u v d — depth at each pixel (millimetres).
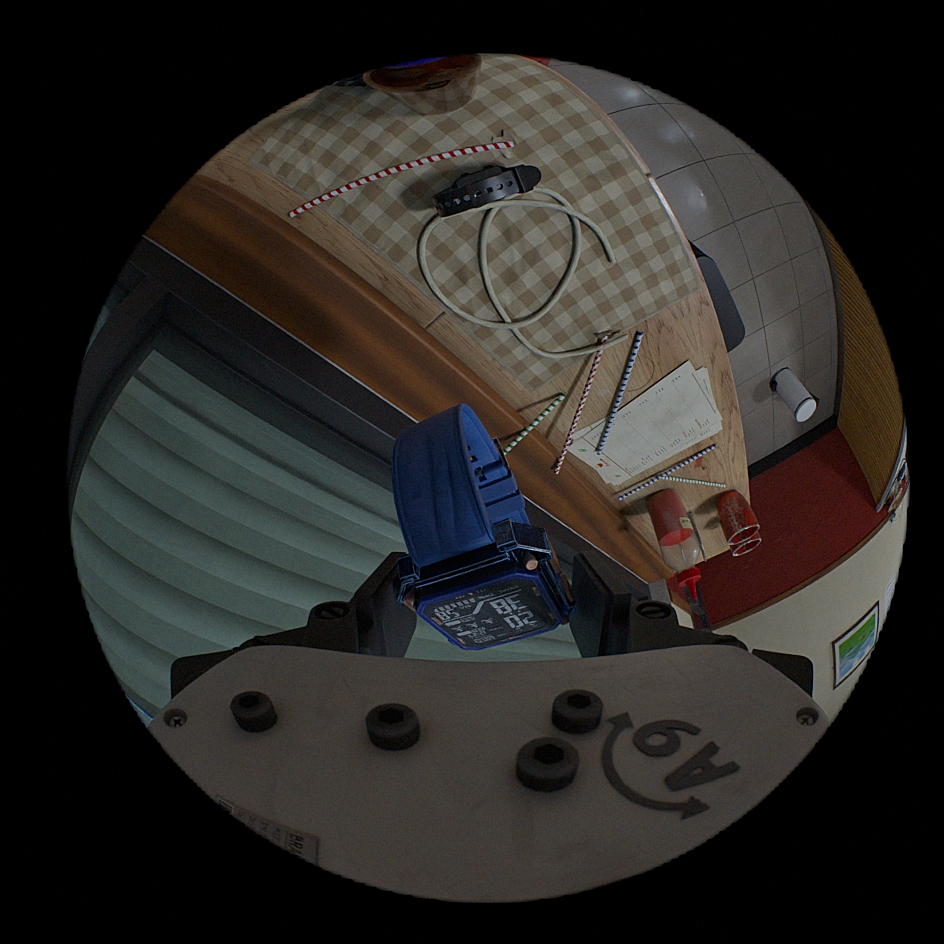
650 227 236
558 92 130
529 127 166
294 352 276
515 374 376
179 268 175
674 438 470
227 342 227
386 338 297
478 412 380
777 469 1910
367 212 221
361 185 199
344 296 257
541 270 279
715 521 714
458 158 190
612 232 245
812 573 1448
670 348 347
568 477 485
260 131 106
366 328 286
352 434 333
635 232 242
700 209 812
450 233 246
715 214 811
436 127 163
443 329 327
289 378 270
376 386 341
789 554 1633
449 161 192
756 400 1581
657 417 434
